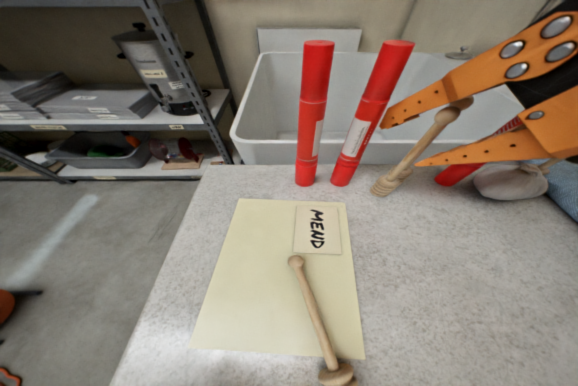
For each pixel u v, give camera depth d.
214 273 0.145
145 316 0.128
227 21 0.825
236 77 1.042
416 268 0.149
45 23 0.827
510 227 0.174
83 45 0.902
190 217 0.180
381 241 0.164
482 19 0.500
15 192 1.245
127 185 1.288
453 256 0.156
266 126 0.528
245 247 0.159
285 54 0.538
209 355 0.115
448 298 0.135
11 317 0.790
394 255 0.156
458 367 0.111
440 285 0.141
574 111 0.070
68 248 0.990
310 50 0.092
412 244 0.163
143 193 1.241
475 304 0.133
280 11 0.796
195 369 0.111
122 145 1.387
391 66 0.097
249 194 0.199
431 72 0.521
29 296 0.842
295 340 0.119
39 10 0.789
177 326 0.124
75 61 0.965
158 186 1.283
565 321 0.126
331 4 0.777
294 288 0.138
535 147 0.087
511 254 0.157
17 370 0.684
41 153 1.297
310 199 0.195
